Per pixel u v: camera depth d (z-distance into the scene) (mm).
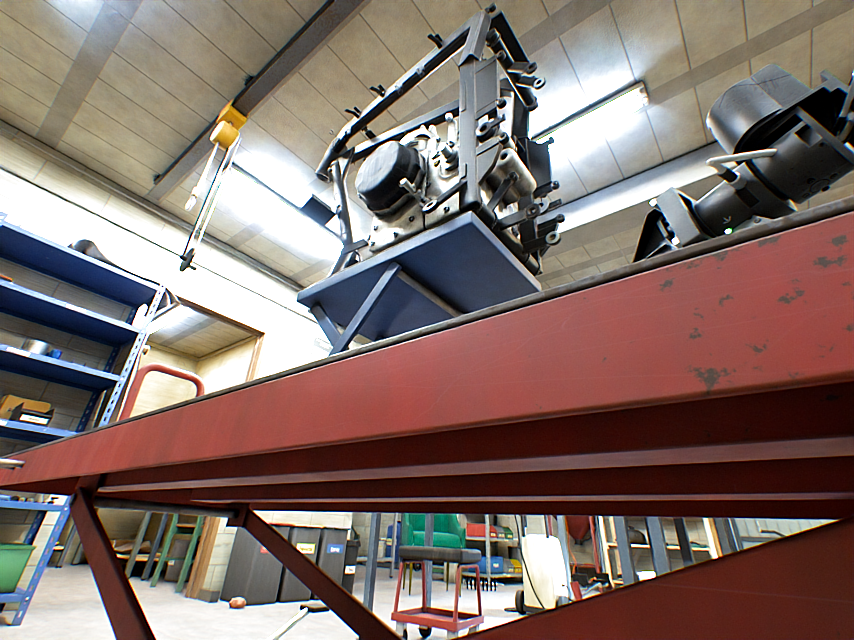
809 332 128
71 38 2238
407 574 5805
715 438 243
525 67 762
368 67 2292
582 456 291
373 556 2163
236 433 317
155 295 2768
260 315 3874
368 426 231
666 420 263
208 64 2325
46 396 2530
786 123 355
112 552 627
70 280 2781
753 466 423
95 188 3063
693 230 370
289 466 481
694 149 2645
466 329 216
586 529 5461
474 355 205
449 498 637
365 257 3859
